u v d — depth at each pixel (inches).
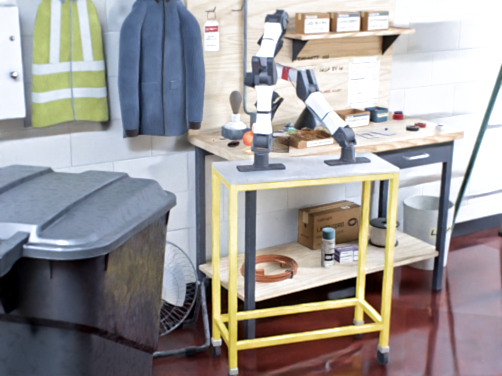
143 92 145.57
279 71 140.32
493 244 202.26
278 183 127.21
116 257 75.53
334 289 174.72
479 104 199.43
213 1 152.93
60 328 72.30
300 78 136.65
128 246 78.38
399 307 166.39
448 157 165.63
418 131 163.31
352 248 167.02
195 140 155.55
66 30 136.21
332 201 182.44
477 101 198.78
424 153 161.35
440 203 170.03
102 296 73.36
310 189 178.18
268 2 159.32
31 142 142.21
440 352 148.14
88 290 71.60
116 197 81.26
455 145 198.71
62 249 68.75
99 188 82.87
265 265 164.37
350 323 159.09
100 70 142.02
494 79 199.94
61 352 72.96
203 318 147.62
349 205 177.35
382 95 181.08
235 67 159.19
